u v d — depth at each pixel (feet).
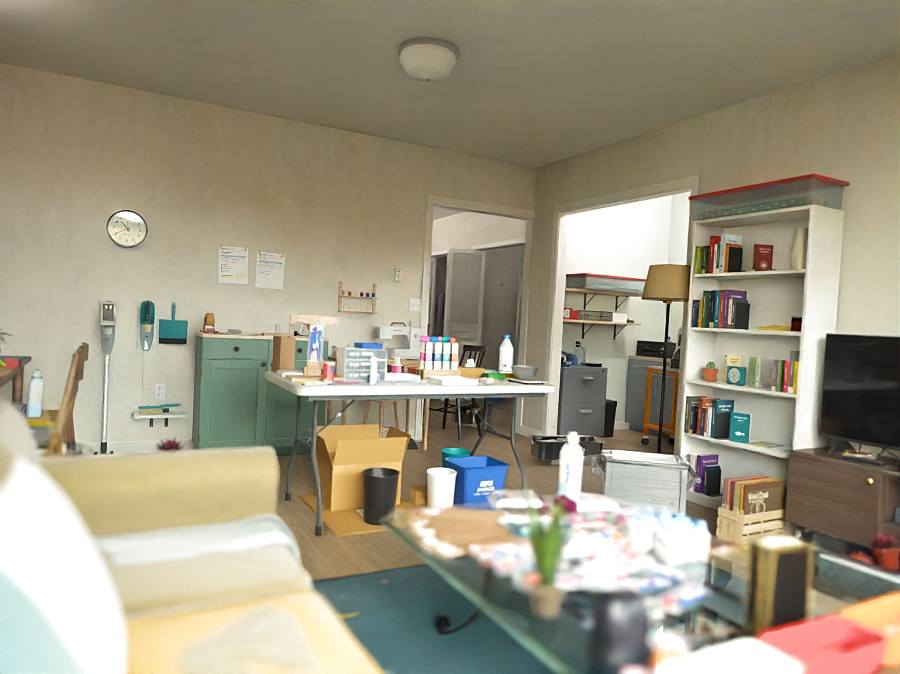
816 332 11.155
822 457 10.261
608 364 21.748
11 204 13.526
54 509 3.397
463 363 27.308
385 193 17.542
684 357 14.450
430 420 21.967
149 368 14.970
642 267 22.248
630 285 22.028
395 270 17.724
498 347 28.928
